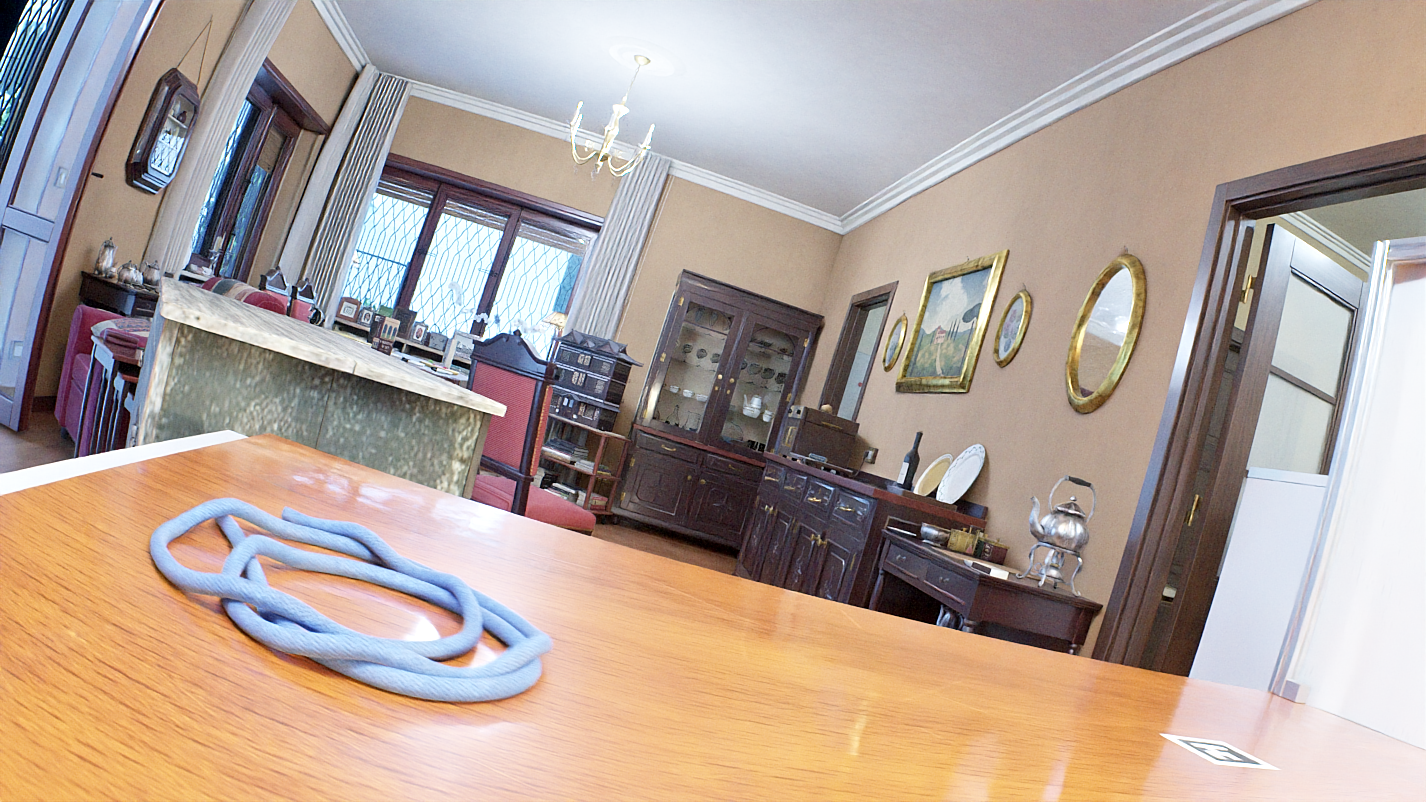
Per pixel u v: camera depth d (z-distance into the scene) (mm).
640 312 7208
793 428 5284
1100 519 2988
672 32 4548
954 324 4705
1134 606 2723
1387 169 2107
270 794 184
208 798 163
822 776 387
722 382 7096
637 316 7202
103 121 2234
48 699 147
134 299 2937
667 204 7217
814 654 647
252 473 526
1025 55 3862
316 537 431
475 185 6620
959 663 788
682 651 531
